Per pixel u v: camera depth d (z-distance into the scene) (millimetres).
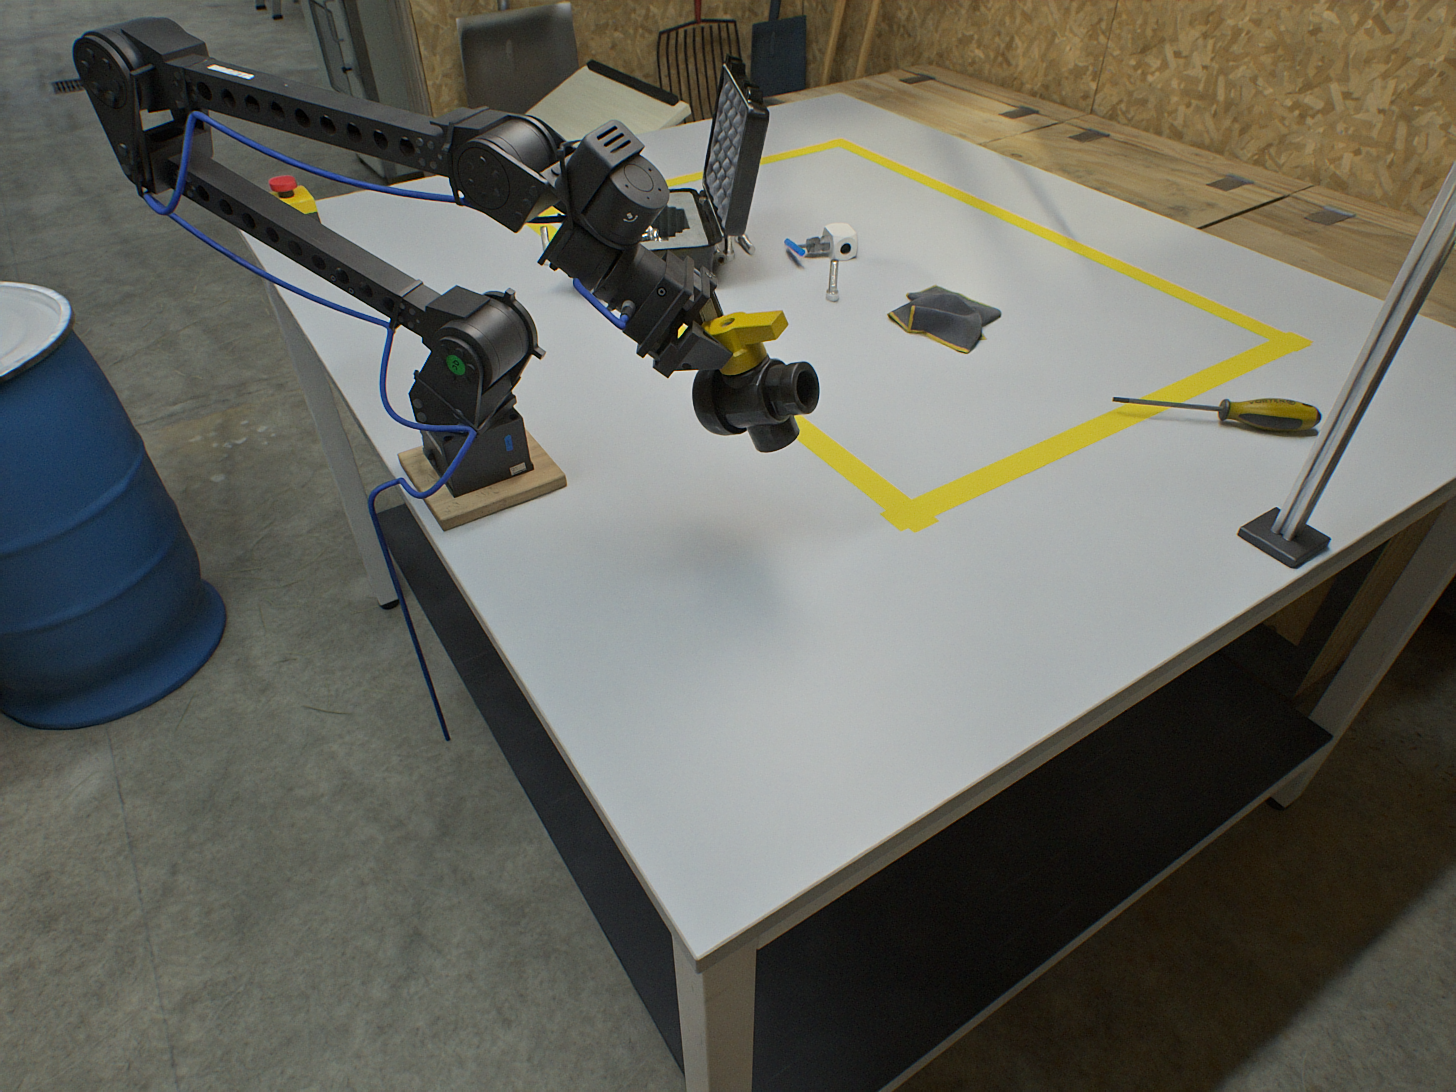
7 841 1689
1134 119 2281
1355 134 1896
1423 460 1015
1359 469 1003
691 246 1285
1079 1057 1398
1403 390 1123
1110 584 871
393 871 1637
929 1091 1365
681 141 1839
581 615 846
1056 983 1481
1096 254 1423
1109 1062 1392
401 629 2084
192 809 1736
